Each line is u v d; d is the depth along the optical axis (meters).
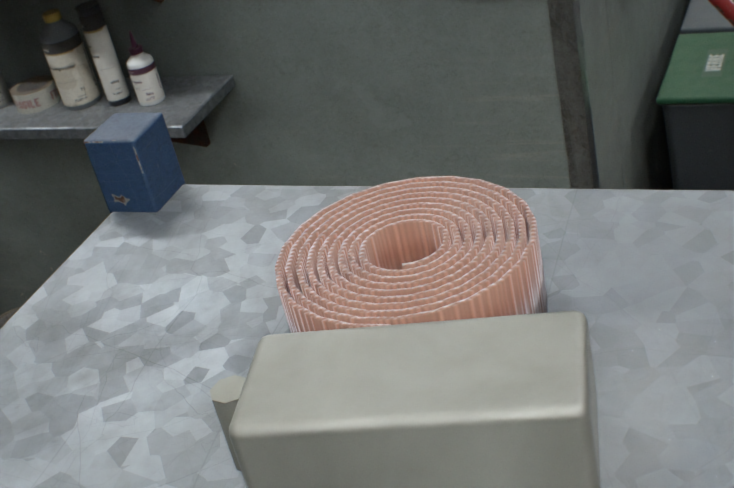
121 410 0.433
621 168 2.754
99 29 2.529
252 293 0.482
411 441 0.340
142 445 0.413
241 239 0.522
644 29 2.961
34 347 0.483
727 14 2.111
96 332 0.482
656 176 3.196
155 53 2.696
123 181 0.557
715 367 0.385
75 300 0.508
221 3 2.549
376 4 2.410
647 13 2.991
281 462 0.353
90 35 2.532
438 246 0.435
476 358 0.353
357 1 2.422
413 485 0.350
